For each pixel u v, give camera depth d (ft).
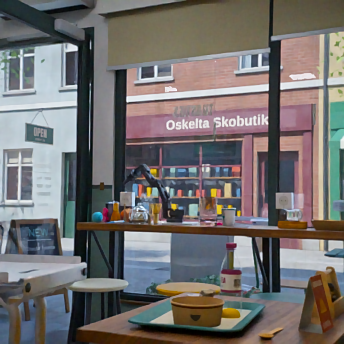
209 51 10.813
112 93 11.875
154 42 11.357
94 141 12.015
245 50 10.493
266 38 10.328
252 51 10.413
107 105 11.915
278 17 10.251
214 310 4.986
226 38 10.673
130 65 11.559
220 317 5.077
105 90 11.956
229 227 9.139
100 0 11.759
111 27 11.828
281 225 9.074
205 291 6.436
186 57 11.024
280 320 5.399
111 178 11.780
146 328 4.967
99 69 12.048
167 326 4.796
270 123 10.392
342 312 5.887
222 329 4.657
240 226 9.197
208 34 10.841
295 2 10.131
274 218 10.268
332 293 6.000
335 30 9.781
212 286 9.222
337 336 4.836
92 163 12.025
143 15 11.500
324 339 4.715
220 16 10.751
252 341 4.574
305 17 10.037
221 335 4.750
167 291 8.736
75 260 4.939
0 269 4.569
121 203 11.266
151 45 11.384
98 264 11.810
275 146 10.328
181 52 11.077
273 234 8.787
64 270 4.462
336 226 8.580
